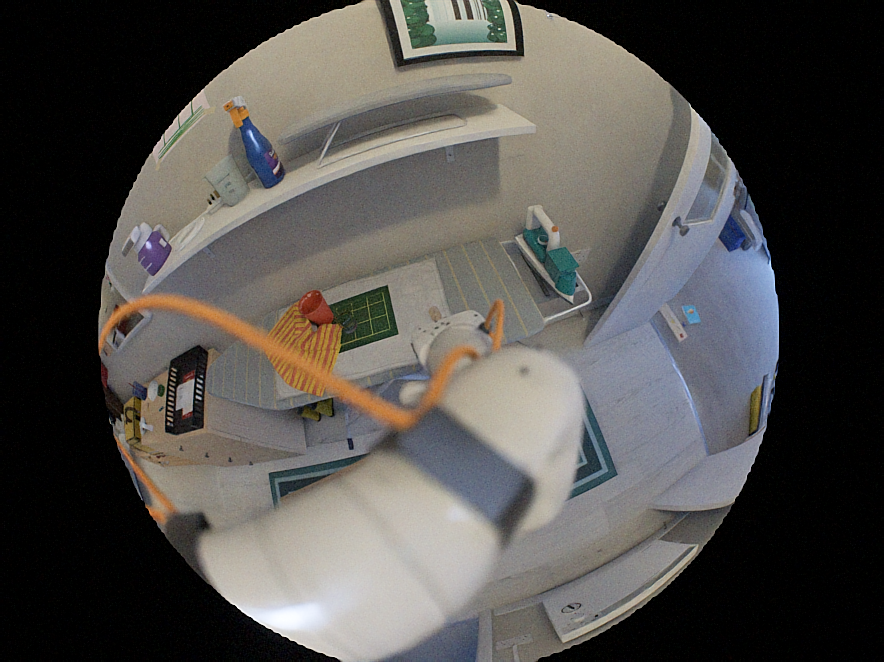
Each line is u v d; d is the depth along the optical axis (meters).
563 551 1.034
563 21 0.232
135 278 0.490
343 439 1.479
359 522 0.061
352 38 0.285
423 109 0.481
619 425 1.289
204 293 0.701
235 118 0.276
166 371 0.915
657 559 0.577
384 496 0.071
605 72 0.391
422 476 0.078
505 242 0.856
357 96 0.416
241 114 0.293
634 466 1.165
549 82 0.446
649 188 0.810
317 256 0.762
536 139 0.599
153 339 0.738
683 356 1.379
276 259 0.716
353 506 0.066
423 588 0.051
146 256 0.366
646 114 0.502
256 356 0.769
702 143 0.343
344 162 0.422
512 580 1.002
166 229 0.456
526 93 0.475
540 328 0.685
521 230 0.901
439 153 0.592
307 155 0.482
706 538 0.412
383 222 0.734
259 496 1.344
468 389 0.116
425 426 0.085
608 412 1.335
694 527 0.654
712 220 0.684
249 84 0.284
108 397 0.665
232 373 0.754
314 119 0.354
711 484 0.663
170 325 0.733
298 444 1.359
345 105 0.364
